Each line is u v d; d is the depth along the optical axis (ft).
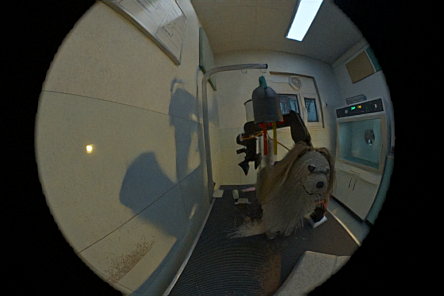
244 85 4.053
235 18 1.978
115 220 0.288
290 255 0.336
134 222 0.423
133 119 0.599
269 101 0.838
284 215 0.578
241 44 3.497
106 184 0.329
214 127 3.351
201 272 0.354
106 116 0.374
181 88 1.326
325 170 0.326
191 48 1.597
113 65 0.335
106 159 0.366
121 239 0.243
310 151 0.479
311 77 3.275
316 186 0.317
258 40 3.059
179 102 1.283
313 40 1.709
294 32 1.808
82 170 0.191
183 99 1.392
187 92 1.518
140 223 0.470
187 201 1.263
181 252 0.759
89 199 0.180
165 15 0.569
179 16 0.859
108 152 0.387
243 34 2.824
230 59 4.104
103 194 0.286
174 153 1.130
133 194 0.513
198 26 1.940
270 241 0.629
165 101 0.990
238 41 3.304
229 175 4.362
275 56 3.575
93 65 0.186
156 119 0.860
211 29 2.593
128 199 0.457
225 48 3.848
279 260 0.337
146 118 0.734
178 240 0.816
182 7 0.878
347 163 1.734
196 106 1.890
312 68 3.068
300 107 3.648
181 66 1.284
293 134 0.948
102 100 0.329
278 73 3.791
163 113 0.963
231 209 1.389
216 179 3.157
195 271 0.360
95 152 0.295
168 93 1.035
